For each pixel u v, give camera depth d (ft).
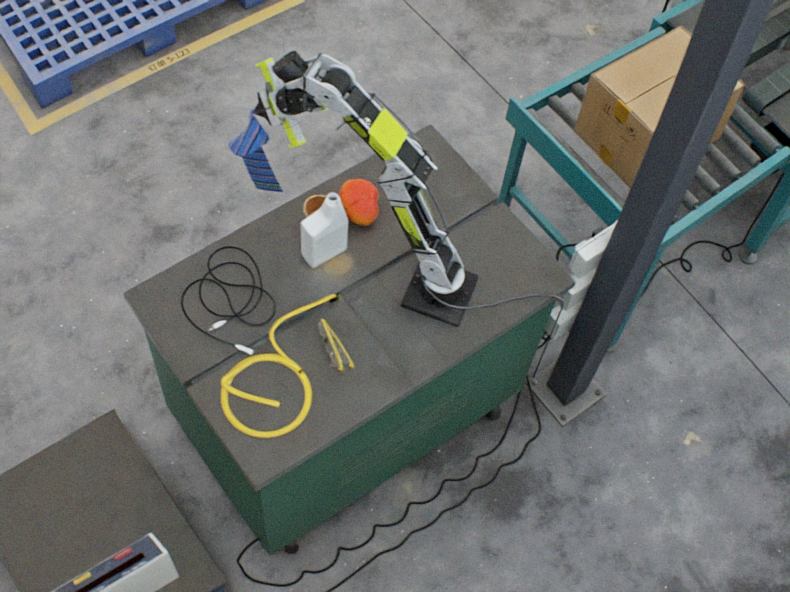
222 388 7.561
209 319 7.855
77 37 12.041
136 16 12.154
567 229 11.370
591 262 8.286
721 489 9.846
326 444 7.411
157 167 11.568
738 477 9.916
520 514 9.665
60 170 11.498
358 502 9.670
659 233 7.792
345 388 7.610
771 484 9.881
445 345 7.828
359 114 6.664
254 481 7.207
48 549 8.851
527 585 9.303
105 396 10.106
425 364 7.739
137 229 11.132
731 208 11.633
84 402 10.060
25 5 12.219
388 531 9.534
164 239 11.080
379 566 9.354
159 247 11.026
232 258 8.142
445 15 12.986
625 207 7.711
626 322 10.189
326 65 6.705
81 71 12.275
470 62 12.583
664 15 10.422
